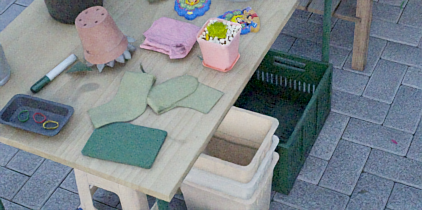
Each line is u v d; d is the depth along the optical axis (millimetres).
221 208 2088
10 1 3136
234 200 2003
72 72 1645
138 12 1787
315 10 2565
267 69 2519
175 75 1614
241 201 1998
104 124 1502
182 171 1416
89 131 1510
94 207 2193
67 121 1535
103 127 1502
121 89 1583
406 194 2263
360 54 2618
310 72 2439
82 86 1609
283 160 2182
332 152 2408
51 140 1499
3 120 1514
